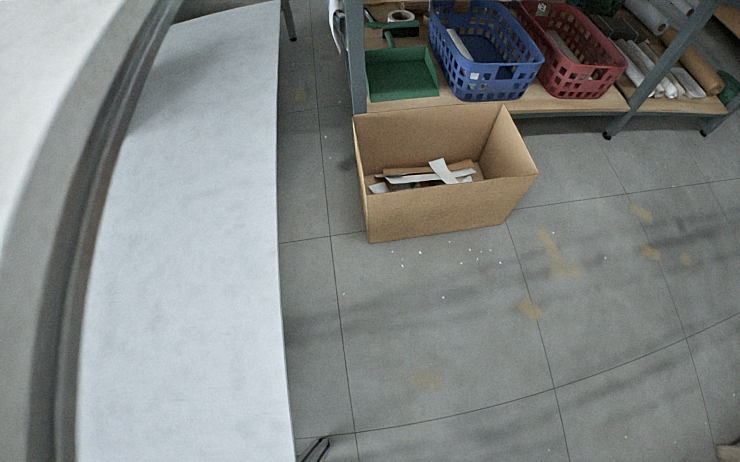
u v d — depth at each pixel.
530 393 0.799
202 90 1.026
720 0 0.536
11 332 0.087
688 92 1.020
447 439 0.763
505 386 0.813
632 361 0.808
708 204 1.033
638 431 0.718
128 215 0.817
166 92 1.040
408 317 0.908
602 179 1.090
